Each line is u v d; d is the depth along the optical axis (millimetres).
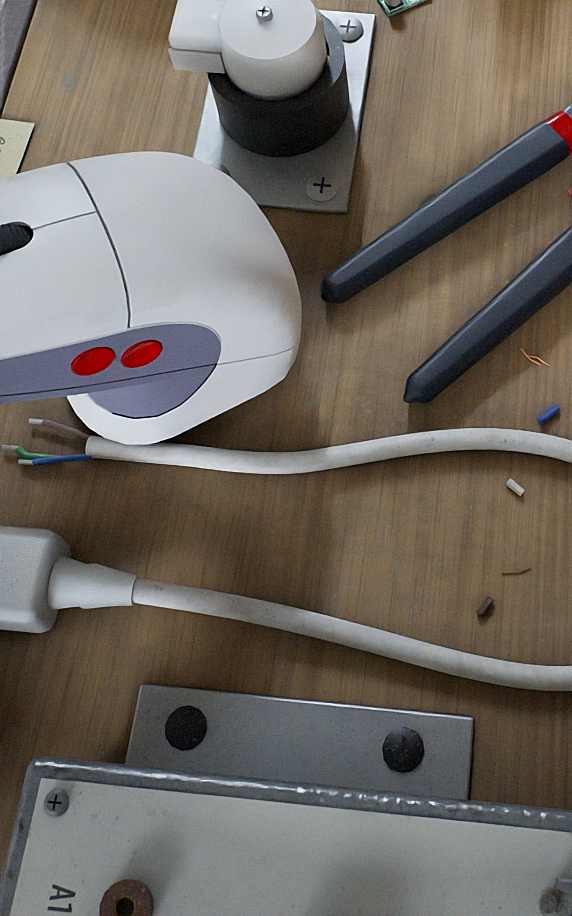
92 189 343
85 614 370
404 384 407
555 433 399
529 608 373
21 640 366
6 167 443
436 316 419
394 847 286
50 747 352
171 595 360
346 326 416
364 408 402
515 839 287
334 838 287
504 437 391
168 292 335
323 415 401
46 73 464
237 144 447
